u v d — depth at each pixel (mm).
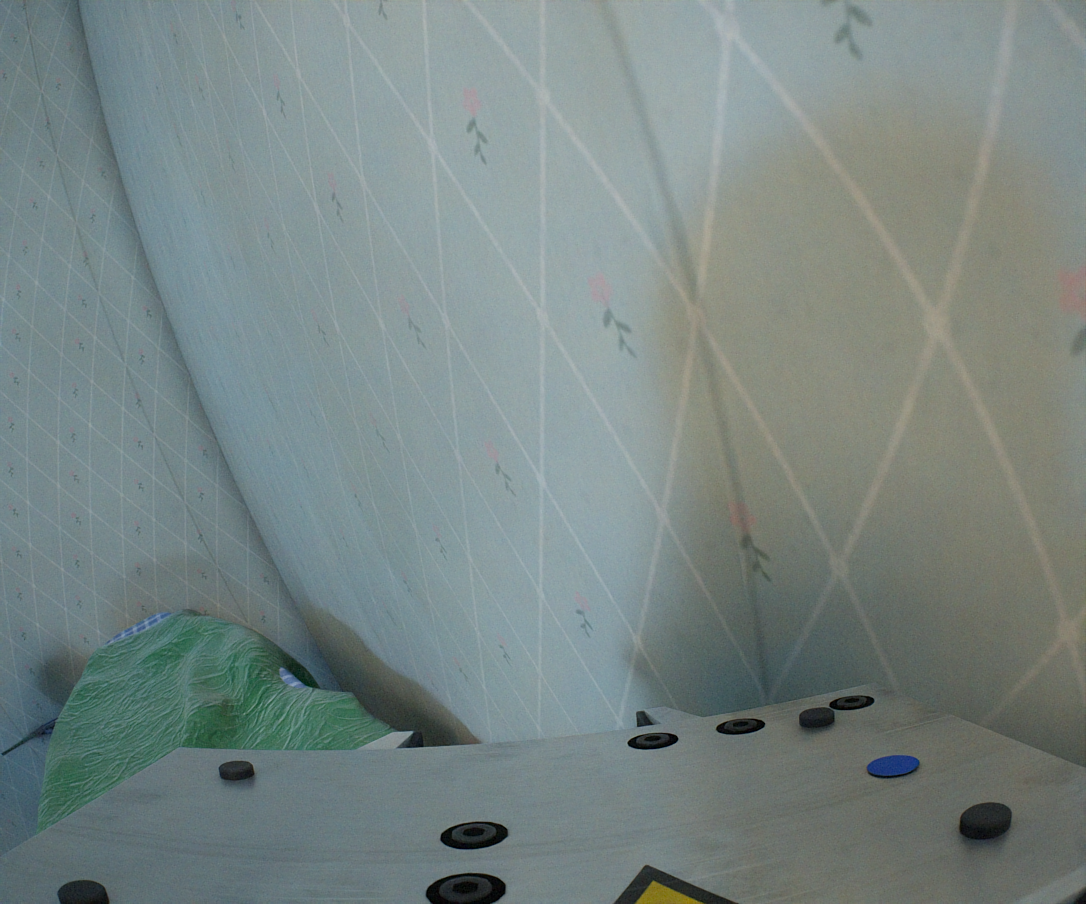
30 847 64
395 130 246
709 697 251
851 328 138
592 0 146
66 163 933
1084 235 86
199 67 409
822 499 166
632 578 257
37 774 1018
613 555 261
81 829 73
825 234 132
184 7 387
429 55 207
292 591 1215
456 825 81
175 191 629
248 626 1249
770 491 181
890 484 147
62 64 880
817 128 121
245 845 74
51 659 1032
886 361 134
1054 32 72
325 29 251
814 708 106
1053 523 113
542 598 331
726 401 180
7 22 792
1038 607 122
